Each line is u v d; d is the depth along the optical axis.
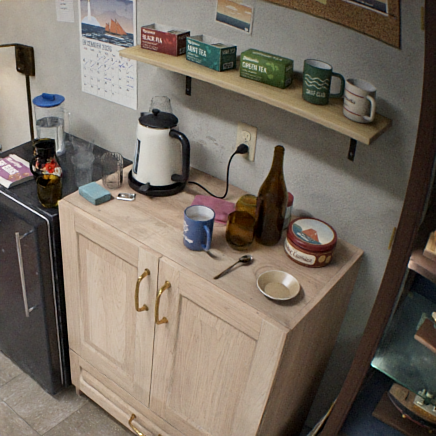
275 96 1.307
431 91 0.757
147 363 1.760
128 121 2.019
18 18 2.201
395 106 1.204
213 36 1.560
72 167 2.017
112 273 1.688
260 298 1.349
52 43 2.122
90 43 1.962
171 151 1.662
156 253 1.509
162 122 1.626
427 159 0.834
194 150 1.845
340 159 1.428
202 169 1.857
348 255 1.465
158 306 1.518
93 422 2.182
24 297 1.925
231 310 1.367
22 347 2.249
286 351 1.314
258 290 1.373
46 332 2.028
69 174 1.978
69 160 2.060
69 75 2.140
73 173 1.982
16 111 2.527
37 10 2.090
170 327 1.588
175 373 1.682
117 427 2.157
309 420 1.962
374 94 1.146
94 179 1.943
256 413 1.458
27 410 2.241
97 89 2.054
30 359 2.243
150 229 1.593
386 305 1.049
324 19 1.243
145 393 1.849
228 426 1.590
